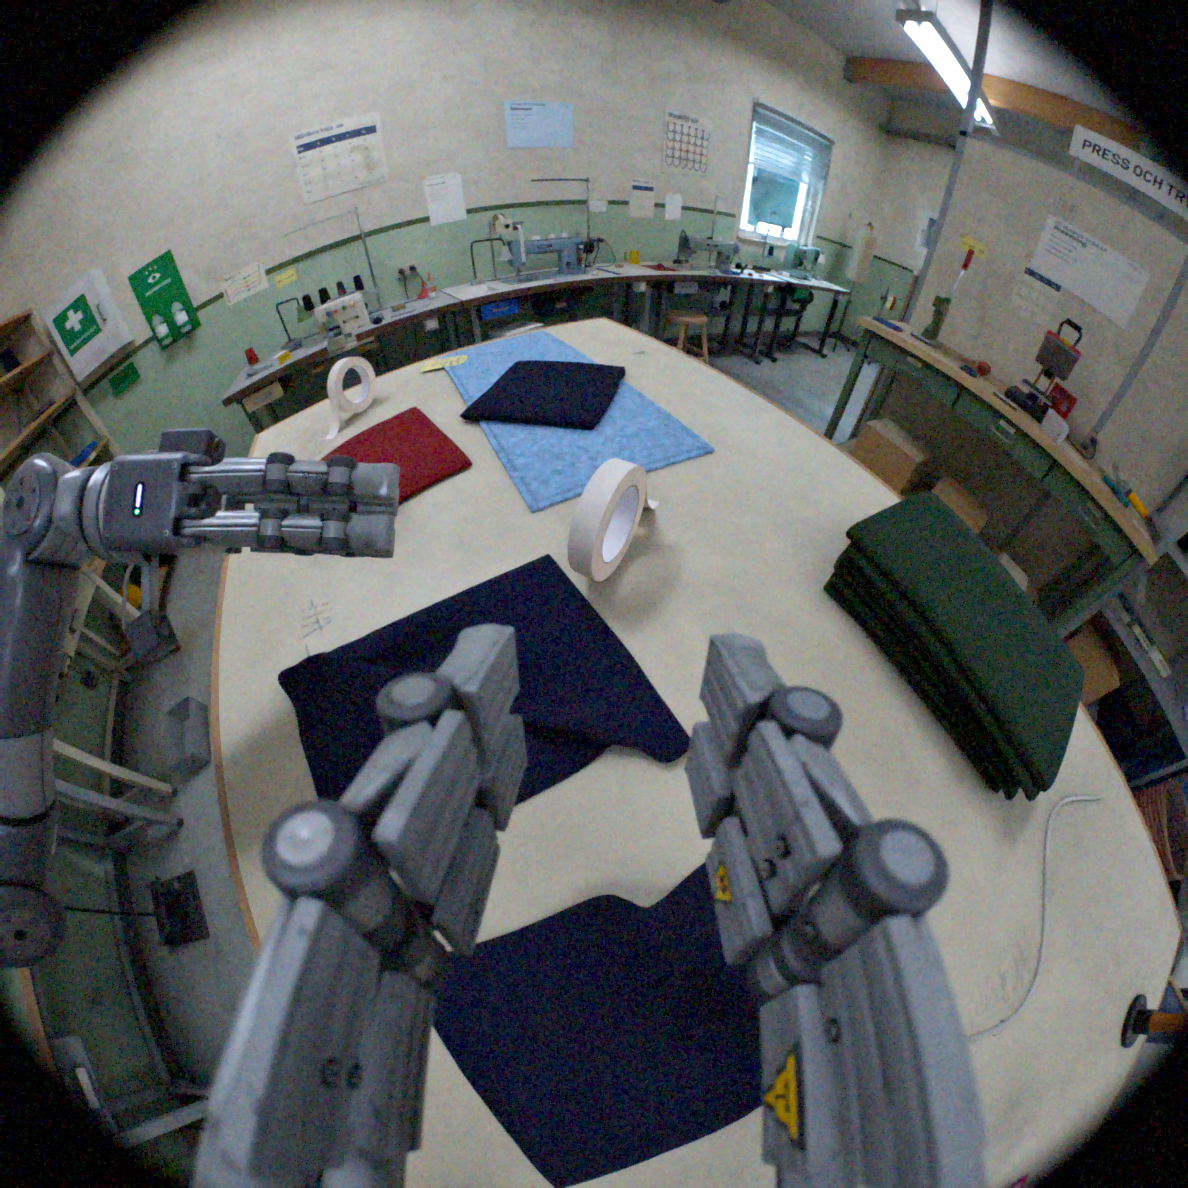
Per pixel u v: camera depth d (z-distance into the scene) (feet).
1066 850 0.479
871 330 3.691
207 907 2.102
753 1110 0.305
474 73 2.285
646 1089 0.362
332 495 0.528
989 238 2.164
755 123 4.239
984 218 2.010
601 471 0.816
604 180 4.950
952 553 0.807
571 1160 0.246
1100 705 2.827
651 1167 0.232
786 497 1.242
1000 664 0.610
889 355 3.680
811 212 6.988
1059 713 0.518
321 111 1.786
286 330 4.144
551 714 0.787
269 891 0.537
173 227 1.761
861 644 0.916
